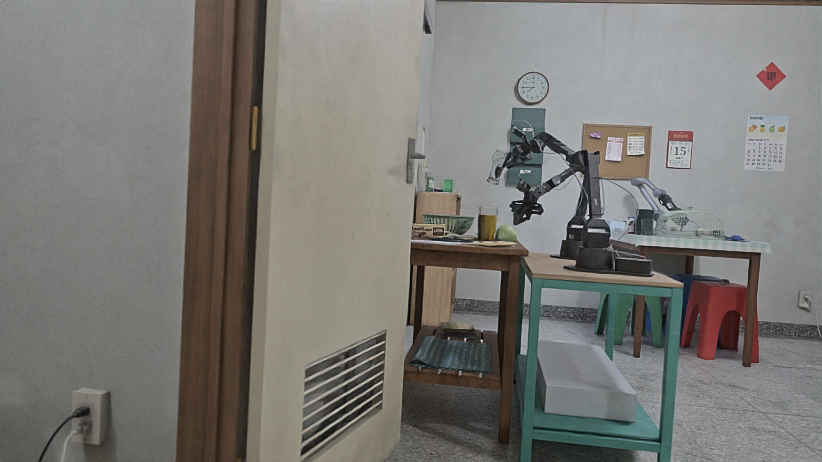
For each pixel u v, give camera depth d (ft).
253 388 4.074
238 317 4.025
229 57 3.943
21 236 4.745
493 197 15.781
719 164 15.031
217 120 4.002
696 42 15.012
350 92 4.959
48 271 4.724
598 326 13.611
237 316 4.026
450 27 15.789
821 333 14.840
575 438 6.243
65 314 4.716
